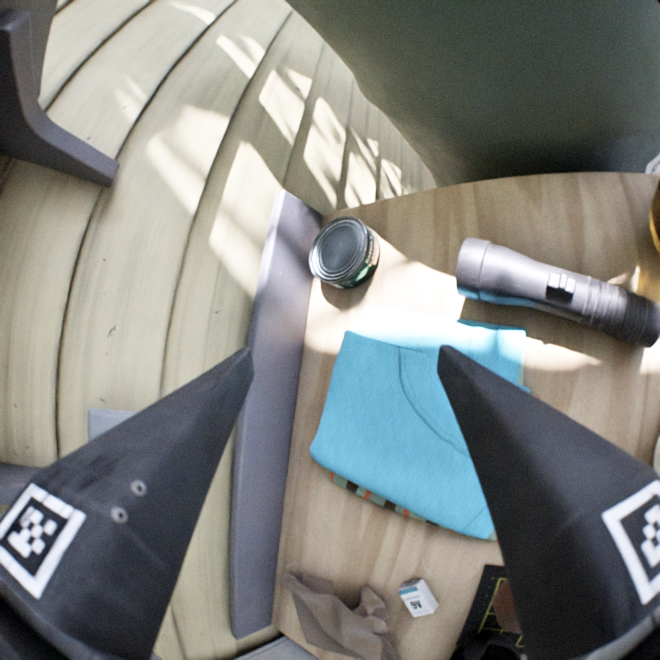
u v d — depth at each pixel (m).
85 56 0.140
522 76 0.138
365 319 0.319
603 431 0.153
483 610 0.164
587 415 0.167
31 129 0.102
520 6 0.073
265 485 0.341
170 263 0.279
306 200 0.434
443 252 0.285
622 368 0.151
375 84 0.273
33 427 0.164
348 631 0.209
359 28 0.172
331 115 0.472
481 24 0.108
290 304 0.372
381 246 0.338
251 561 0.316
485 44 0.126
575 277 0.164
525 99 0.160
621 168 0.171
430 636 0.184
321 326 0.378
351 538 0.288
